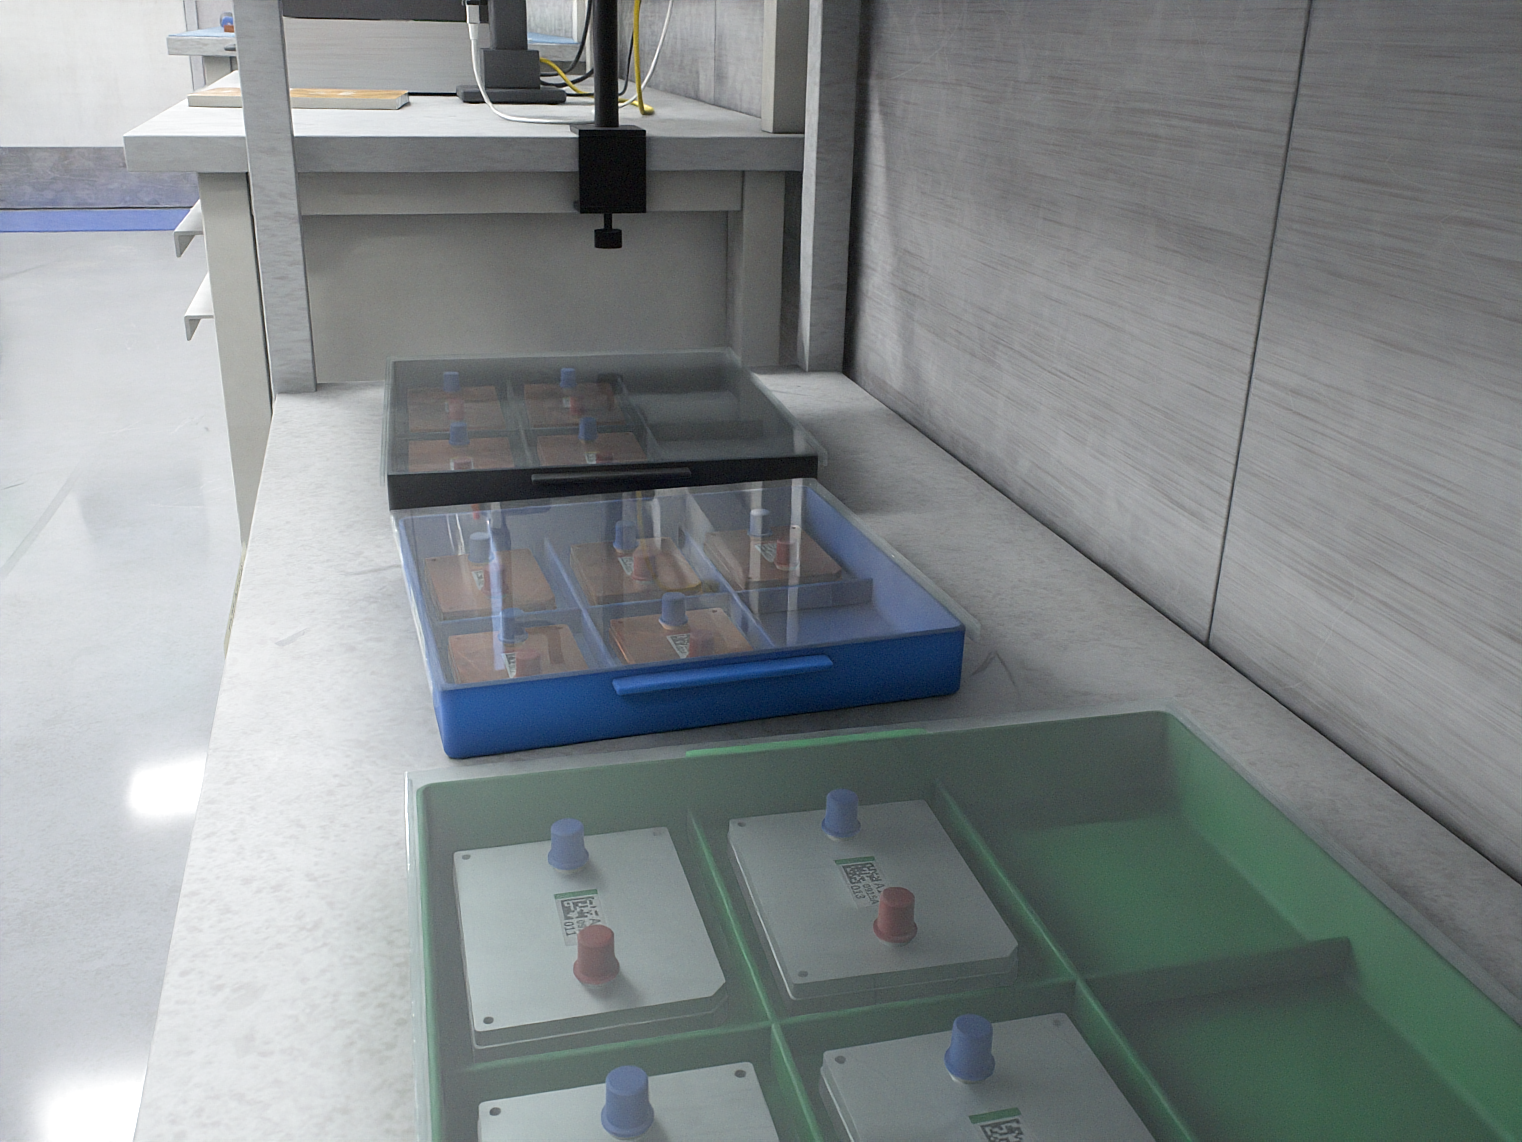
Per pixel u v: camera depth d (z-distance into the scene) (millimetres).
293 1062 428
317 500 912
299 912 499
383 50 1672
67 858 1483
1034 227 913
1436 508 581
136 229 5505
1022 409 950
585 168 1223
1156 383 784
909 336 1142
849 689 650
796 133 1297
